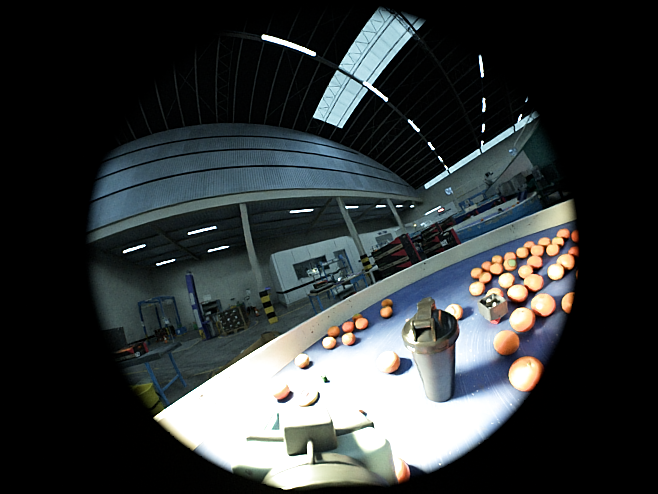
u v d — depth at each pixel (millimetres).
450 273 721
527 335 99
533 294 154
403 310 609
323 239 13609
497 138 6115
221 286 7936
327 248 8468
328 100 6535
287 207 7691
